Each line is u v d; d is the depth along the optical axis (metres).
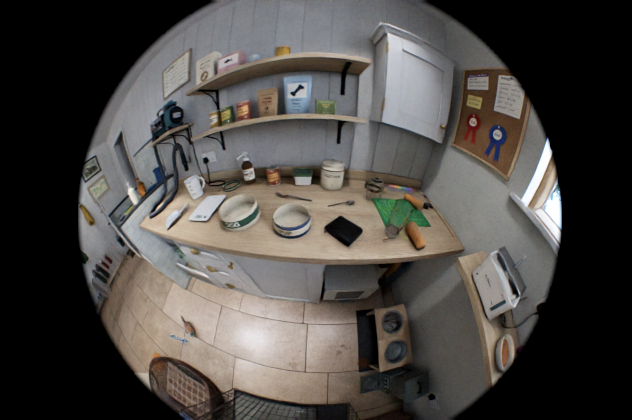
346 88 0.503
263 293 0.874
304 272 0.582
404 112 0.435
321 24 0.195
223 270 0.676
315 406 0.303
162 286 0.791
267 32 0.208
